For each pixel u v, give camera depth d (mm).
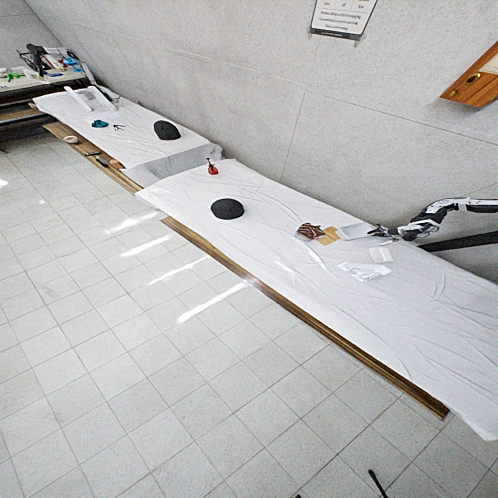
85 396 1143
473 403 605
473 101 547
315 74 820
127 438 1043
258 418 1083
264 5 730
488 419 583
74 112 1722
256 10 761
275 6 712
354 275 824
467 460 987
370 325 732
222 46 989
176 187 1167
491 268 1089
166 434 1050
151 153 1363
